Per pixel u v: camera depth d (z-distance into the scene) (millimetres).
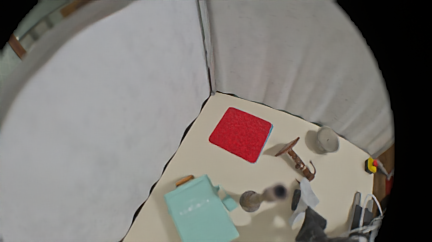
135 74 336
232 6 356
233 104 754
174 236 526
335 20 168
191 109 689
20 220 157
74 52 182
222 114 740
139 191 557
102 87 269
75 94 227
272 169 553
